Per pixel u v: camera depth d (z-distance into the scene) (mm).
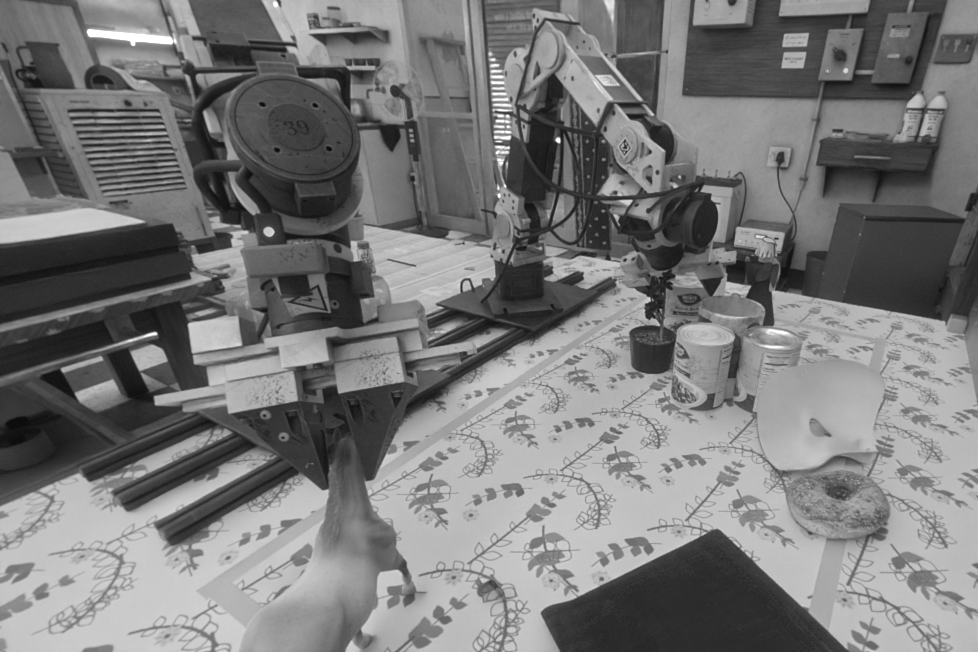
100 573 432
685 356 654
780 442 619
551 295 969
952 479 573
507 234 878
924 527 506
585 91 660
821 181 3023
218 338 316
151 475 514
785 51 2824
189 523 466
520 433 629
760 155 3122
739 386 687
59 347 927
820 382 647
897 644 395
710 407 681
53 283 874
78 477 537
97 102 2428
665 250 726
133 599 411
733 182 2992
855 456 582
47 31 2745
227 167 265
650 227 691
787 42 2802
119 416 1855
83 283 908
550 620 395
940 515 522
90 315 908
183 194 2820
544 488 541
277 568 441
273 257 262
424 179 4502
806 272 3046
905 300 2258
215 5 383
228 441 566
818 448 599
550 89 734
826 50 2668
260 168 254
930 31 2508
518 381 744
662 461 587
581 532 488
